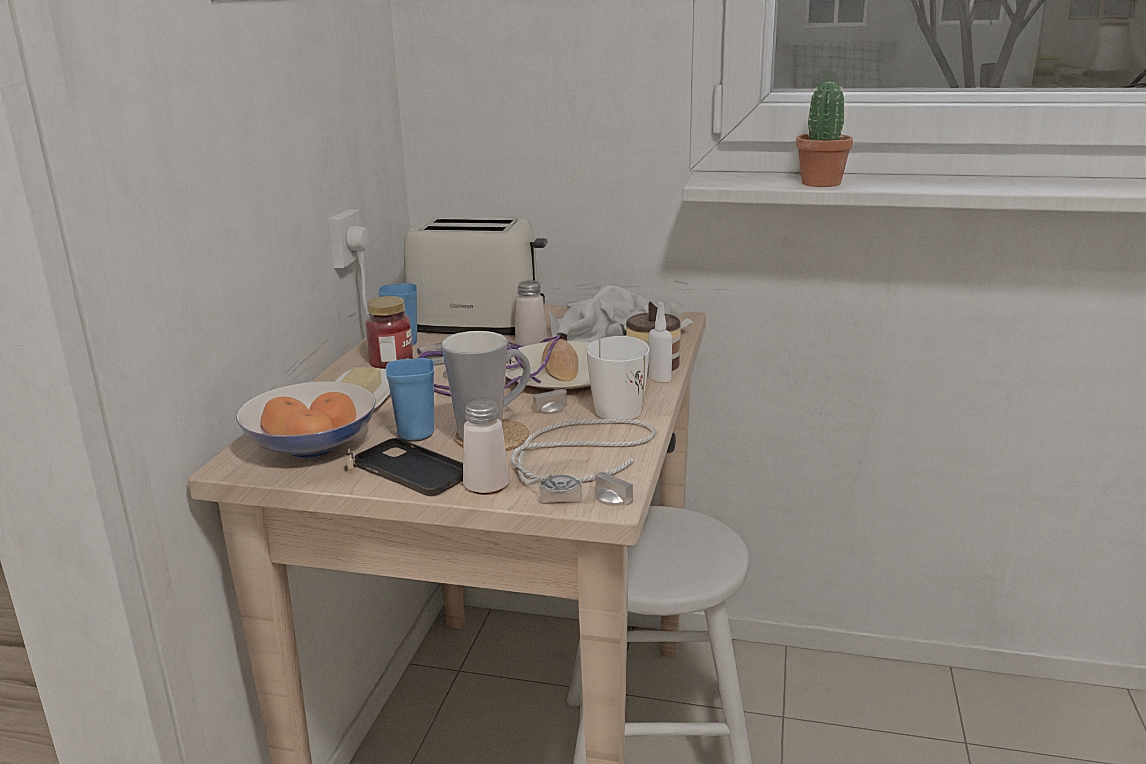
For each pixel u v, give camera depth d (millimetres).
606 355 1370
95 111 1028
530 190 1800
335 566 1254
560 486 1117
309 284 1509
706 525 1638
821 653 2007
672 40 1641
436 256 1644
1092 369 1681
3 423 1055
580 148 1748
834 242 1704
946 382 1750
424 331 1714
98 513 1072
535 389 1451
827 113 1512
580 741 1557
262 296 1377
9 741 1825
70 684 1192
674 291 1807
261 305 1376
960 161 1605
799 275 1740
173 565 1215
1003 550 1846
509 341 1654
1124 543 1785
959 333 1712
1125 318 1636
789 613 2012
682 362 1540
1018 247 1634
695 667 1975
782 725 1814
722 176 1662
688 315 1762
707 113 1672
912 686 1906
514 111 1751
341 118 1577
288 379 1465
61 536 1099
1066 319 1660
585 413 1364
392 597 1924
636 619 2096
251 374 1363
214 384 1276
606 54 1675
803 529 1931
